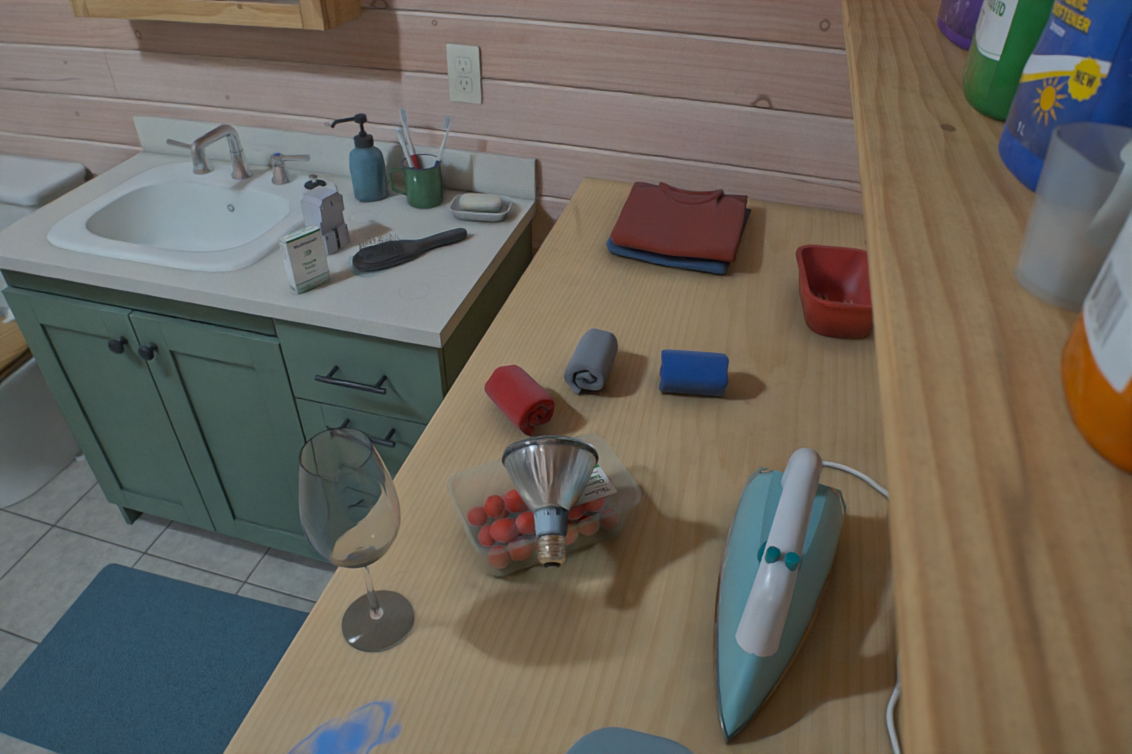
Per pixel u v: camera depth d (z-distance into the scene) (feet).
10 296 4.921
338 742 2.065
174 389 5.024
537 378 3.374
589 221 4.594
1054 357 1.081
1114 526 0.825
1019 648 0.703
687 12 4.346
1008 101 1.844
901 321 1.147
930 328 1.133
